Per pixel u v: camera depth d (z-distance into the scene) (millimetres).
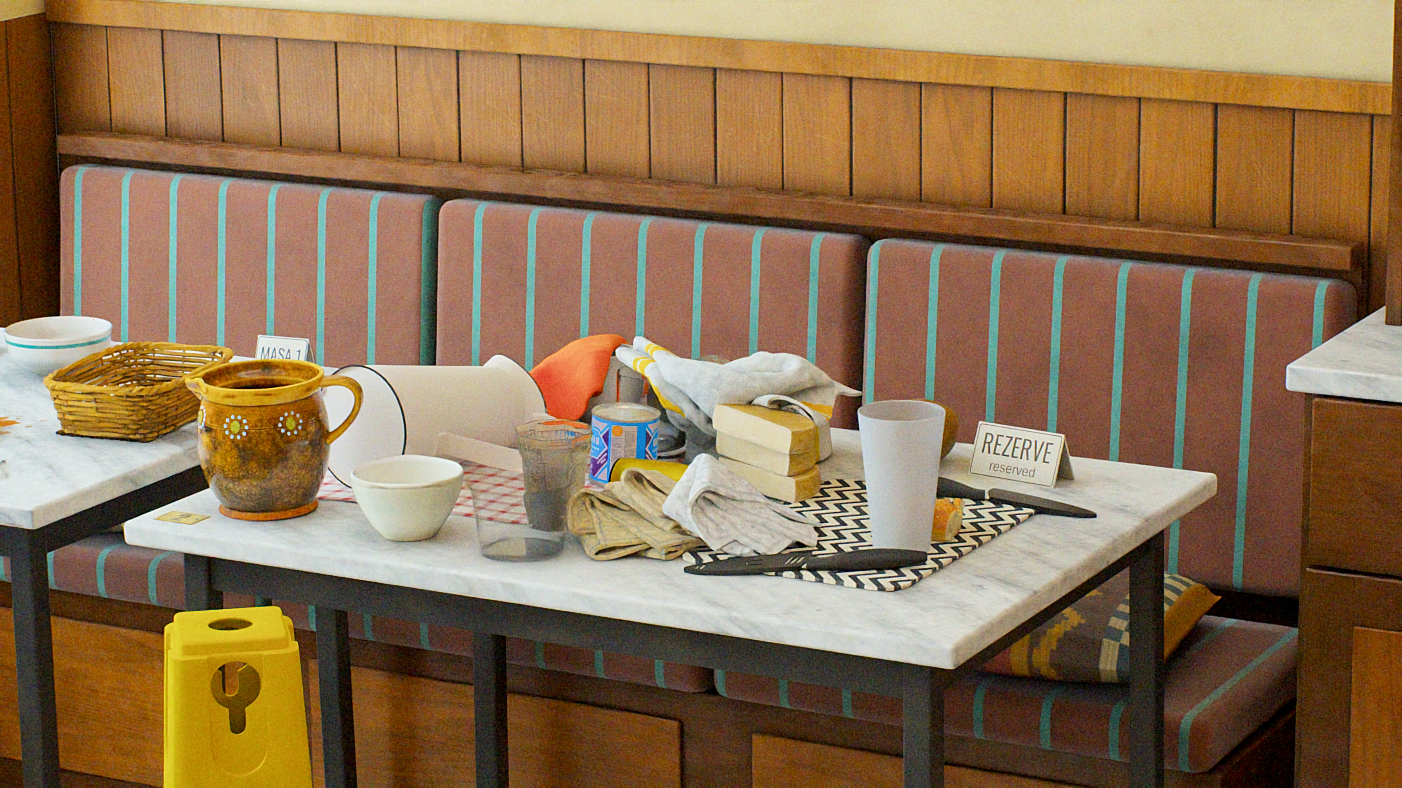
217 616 3076
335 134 5193
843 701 4392
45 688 4145
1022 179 4690
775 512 3841
